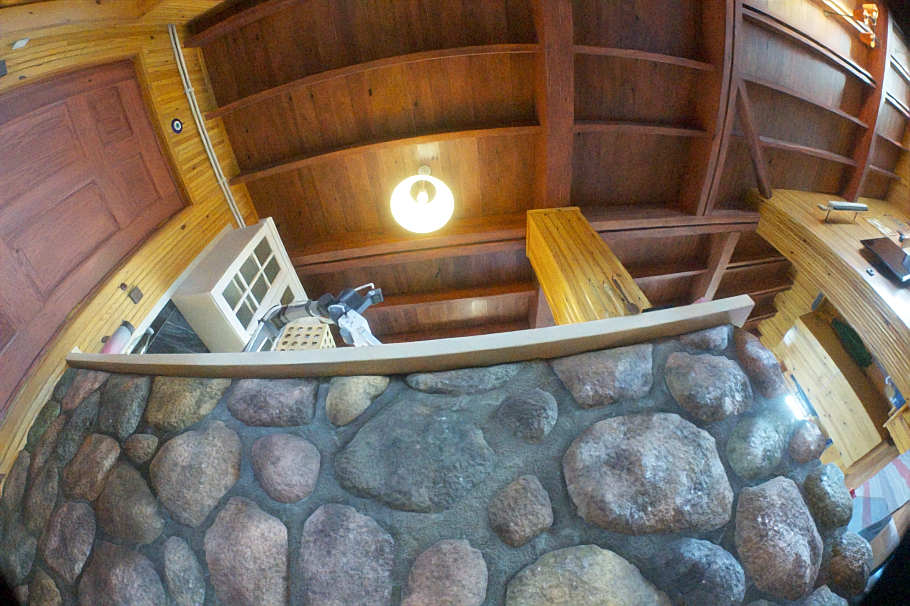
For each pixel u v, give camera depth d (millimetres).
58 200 724
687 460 367
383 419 529
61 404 586
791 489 253
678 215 2130
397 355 610
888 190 1673
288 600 296
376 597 301
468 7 1497
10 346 473
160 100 1244
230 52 1546
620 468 396
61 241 756
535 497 396
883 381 1154
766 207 1951
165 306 1359
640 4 1359
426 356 604
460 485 429
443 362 616
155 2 797
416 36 1618
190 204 1603
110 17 647
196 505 401
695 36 1419
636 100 1812
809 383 2076
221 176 1878
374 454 478
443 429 503
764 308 3153
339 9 1471
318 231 2497
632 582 263
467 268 2760
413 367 626
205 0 1074
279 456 471
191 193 1585
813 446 284
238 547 335
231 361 642
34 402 521
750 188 2123
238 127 1902
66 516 293
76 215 832
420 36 1619
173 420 546
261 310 1838
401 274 2790
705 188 1932
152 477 439
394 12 1511
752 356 474
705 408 437
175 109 1378
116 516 337
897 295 744
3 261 462
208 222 1775
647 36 1500
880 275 928
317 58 1666
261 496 437
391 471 452
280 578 316
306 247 2421
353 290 979
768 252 2536
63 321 758
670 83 1691
